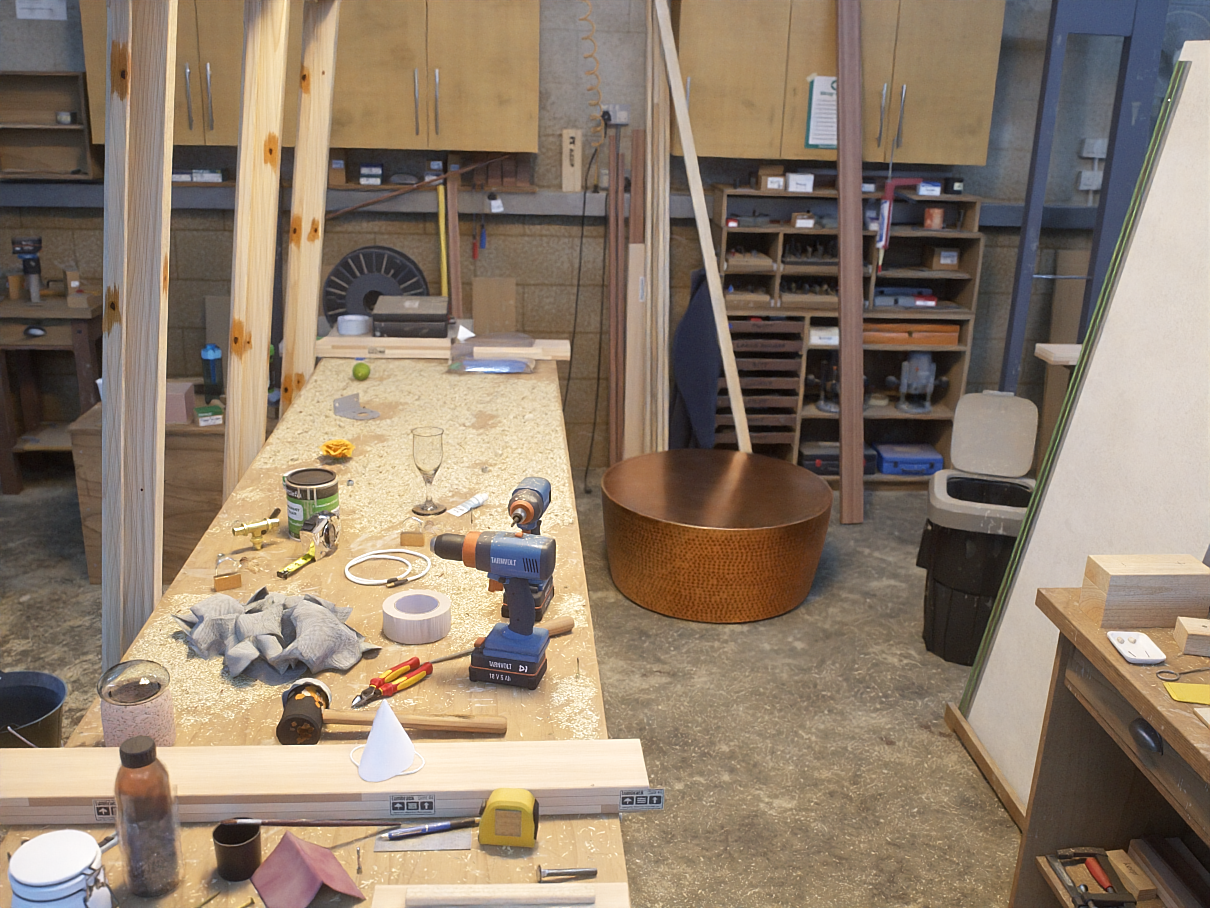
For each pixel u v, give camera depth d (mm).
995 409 3821
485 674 1853
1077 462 2995
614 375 5178
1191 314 2615
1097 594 2193
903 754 3256
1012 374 5055
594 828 1510
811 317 5391
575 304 5295
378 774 1520
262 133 2707
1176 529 2538
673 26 4823
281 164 4992
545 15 4876
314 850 1413
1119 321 2909
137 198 1836
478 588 2200
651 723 3376
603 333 5350
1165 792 1972
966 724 3297
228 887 1375
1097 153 5209
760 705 3491
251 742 1675
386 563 2298
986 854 2835
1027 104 5152
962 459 3854
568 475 2828
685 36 4645
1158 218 2810
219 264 5111
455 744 1611
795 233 5256
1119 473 2796
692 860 2786
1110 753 2421
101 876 1277
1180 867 2382
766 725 3384
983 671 3291
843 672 3701
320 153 3466
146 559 2039
